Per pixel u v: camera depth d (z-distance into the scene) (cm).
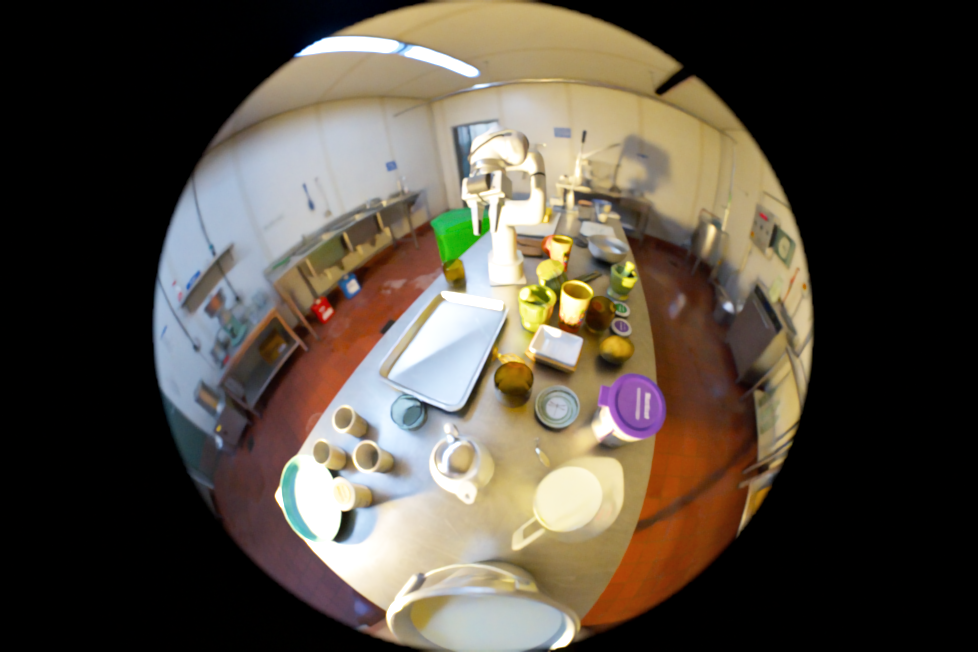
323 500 26.2
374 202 256.8
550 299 53.0
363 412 44.1
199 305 60.6
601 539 19.5
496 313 63.2
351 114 141.3
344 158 178.6
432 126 282.4
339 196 202.7
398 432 40.5
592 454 32.7
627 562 38.6
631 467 28.5
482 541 23.5
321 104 91.4
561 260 71.2
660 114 107.1
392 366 53.2
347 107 127.4
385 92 146.5
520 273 71.7
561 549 20.1
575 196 305.7
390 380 46.9
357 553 18.6
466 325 61.1
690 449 75.8
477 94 211.2
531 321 53.9
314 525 20.5
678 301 173.7
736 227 109.8
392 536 23.5
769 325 46.5
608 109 154.8
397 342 55.4
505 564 18.3
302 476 29.4
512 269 68.4
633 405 27.8
